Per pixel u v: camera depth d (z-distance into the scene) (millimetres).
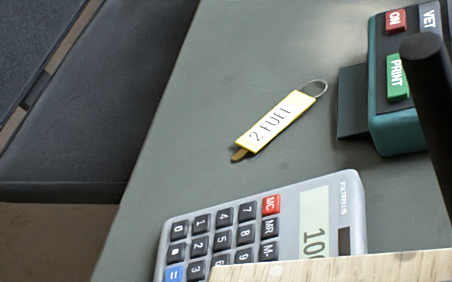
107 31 1606
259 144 820
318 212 724
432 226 705
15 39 1523
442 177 228
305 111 836
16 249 2084
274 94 867
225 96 889
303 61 886
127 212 826
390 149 756
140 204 827
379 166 764
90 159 1396
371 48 806
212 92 900
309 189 744
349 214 711
